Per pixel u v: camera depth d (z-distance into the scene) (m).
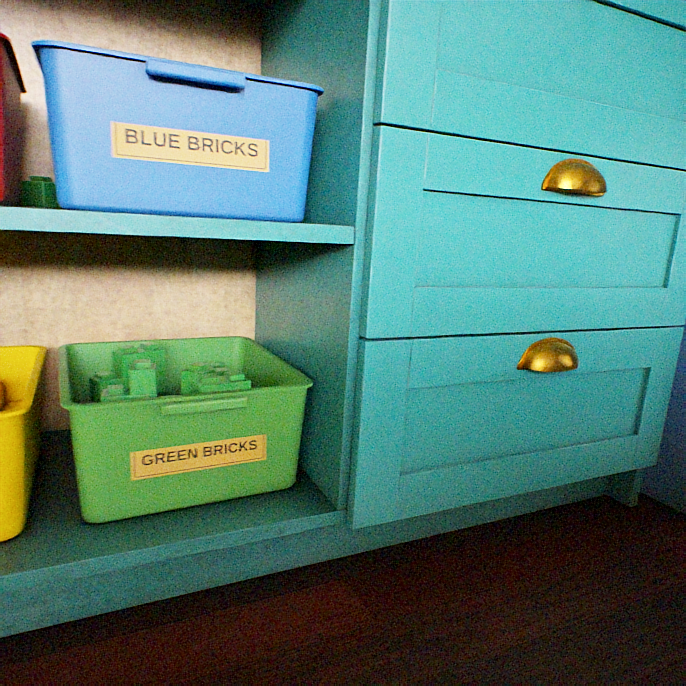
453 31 0.549
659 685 0.536
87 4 0.712
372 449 0.613
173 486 0.602
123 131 0.503
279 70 0.749
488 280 0.640
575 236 0.685
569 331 0.715
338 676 0.524
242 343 0.870
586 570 0.713
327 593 0.639
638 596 0.668
